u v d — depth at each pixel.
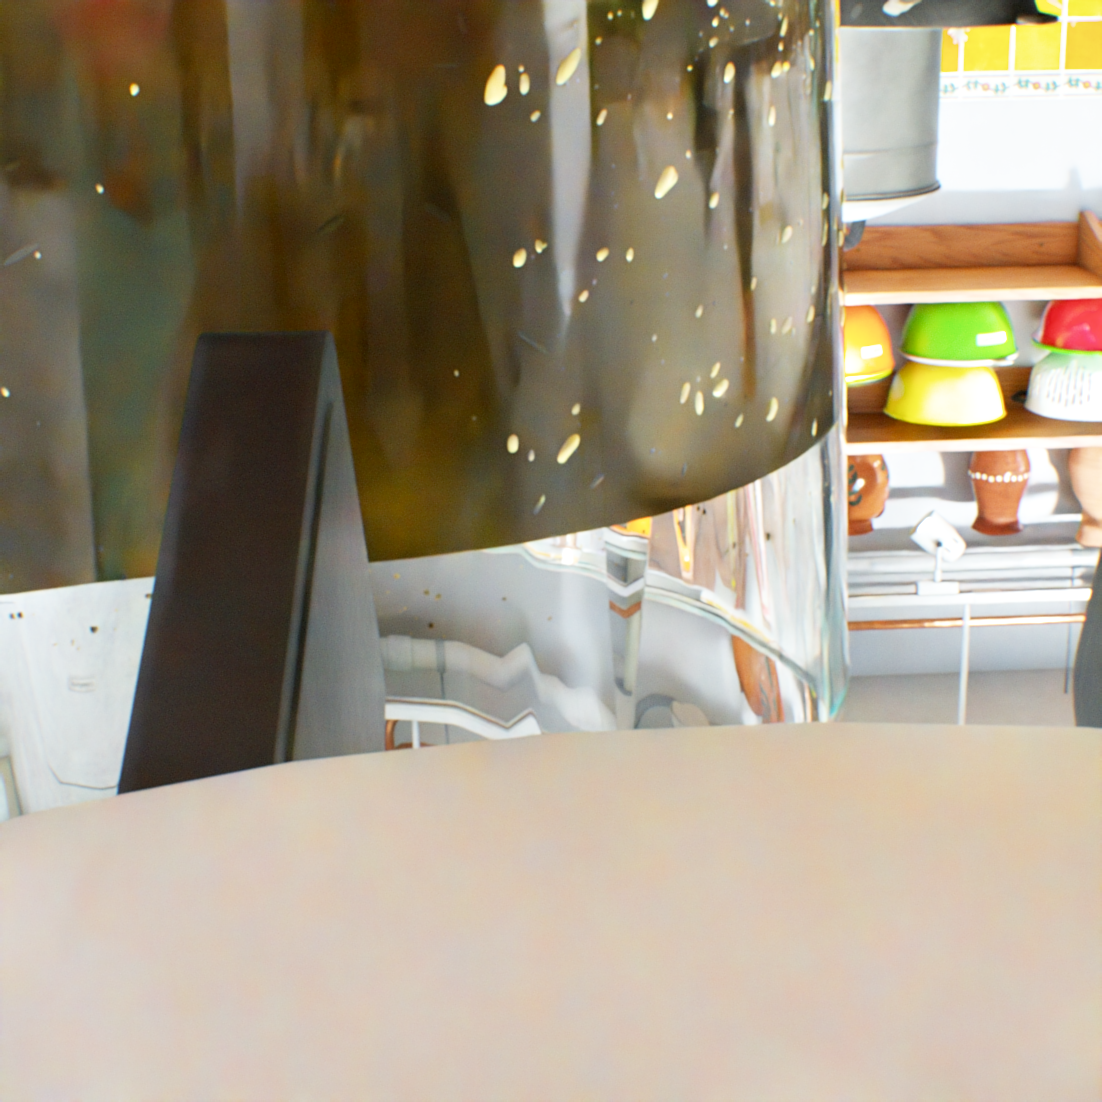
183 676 0.058
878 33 2.613
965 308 4.541
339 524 0.068
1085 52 4.625
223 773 0.056
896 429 4.673
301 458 0.064
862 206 2.682
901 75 2.644
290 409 0.065
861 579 4.960
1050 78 4.636
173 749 0.057
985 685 4.959
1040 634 5.031
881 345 4.542
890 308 4.774
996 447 4.583
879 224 4.716
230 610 0.060
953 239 4.716
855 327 4.503
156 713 0.057
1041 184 4.714
